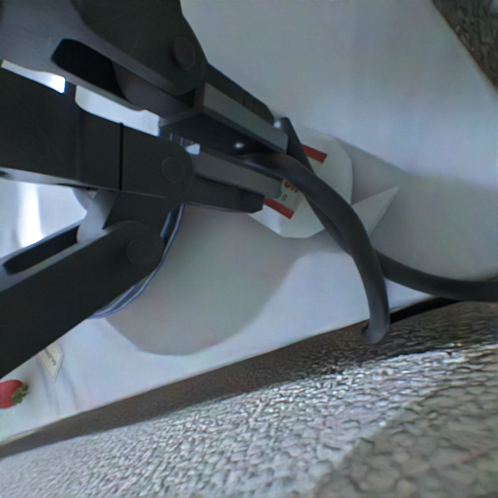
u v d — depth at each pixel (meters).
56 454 0.210
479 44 0.112
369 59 0.102
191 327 0.145
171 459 0.105
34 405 0.235
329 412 0.090
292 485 0.061
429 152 0.092
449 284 0.081
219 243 0.136
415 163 0.094
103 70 0.059
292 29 0.118
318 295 0.111
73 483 0.126
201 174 0.064
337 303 0.107
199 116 0.063
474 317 0.129
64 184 0.058
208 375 0.307
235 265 0.131
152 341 0.161
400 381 0.092
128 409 0.292
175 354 0.151
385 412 0.076
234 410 0.135
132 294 0.141
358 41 0.104
